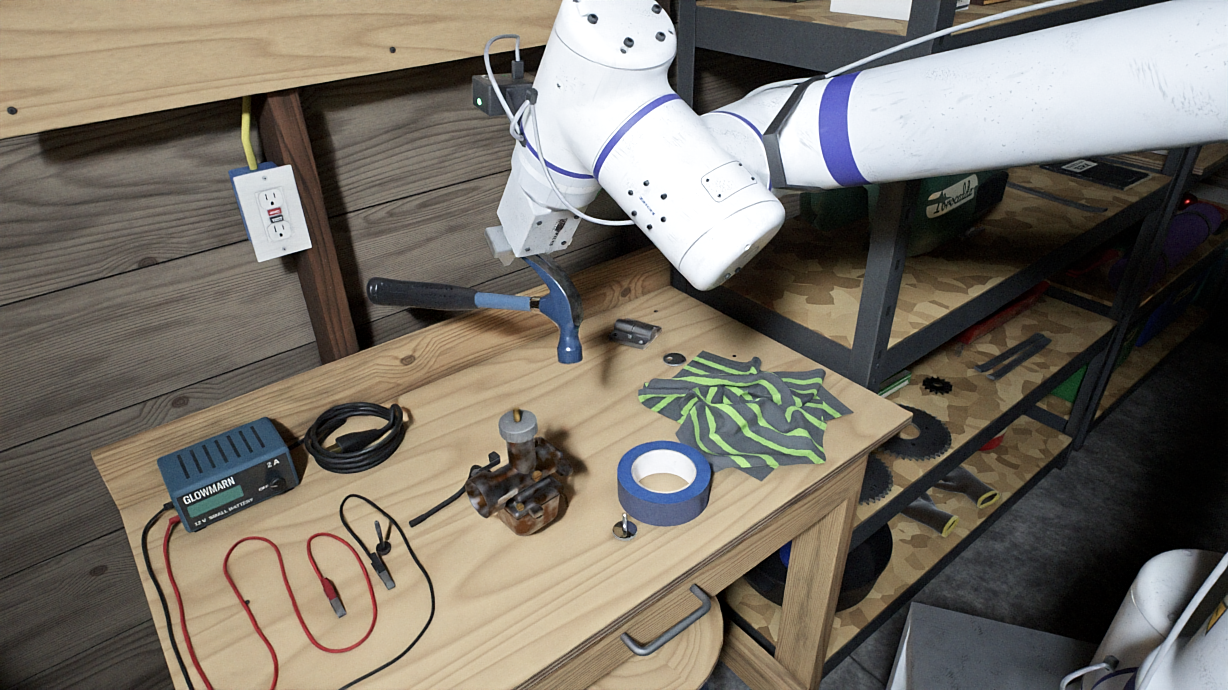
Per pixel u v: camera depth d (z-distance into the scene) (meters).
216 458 0.927
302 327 1.129
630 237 1.446
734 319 1.324
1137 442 2.312
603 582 0.837
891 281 1.065
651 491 0.904
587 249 1.425
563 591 0.828
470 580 0.844
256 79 0.854
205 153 0.949
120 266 0.941
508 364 1.218
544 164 0.669
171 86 0.805
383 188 1.119
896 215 1.009
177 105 0.816
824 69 1.022
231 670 0.753
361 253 1.140
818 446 1.016
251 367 1.104
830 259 1.427
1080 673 0.652
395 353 1.113
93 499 1.037
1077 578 1.877
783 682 1.433
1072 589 1.848
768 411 1.063
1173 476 2.179
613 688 1.008
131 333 0.981
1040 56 0.521
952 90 0.560
